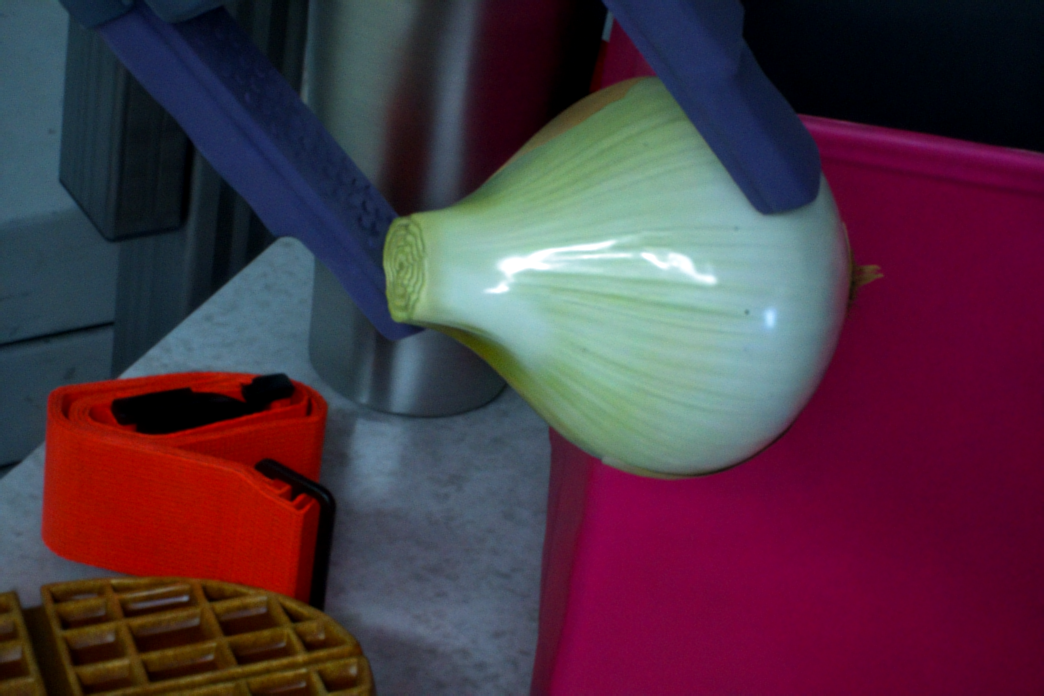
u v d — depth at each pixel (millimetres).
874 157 676
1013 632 749
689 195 556
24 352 1550
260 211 567
